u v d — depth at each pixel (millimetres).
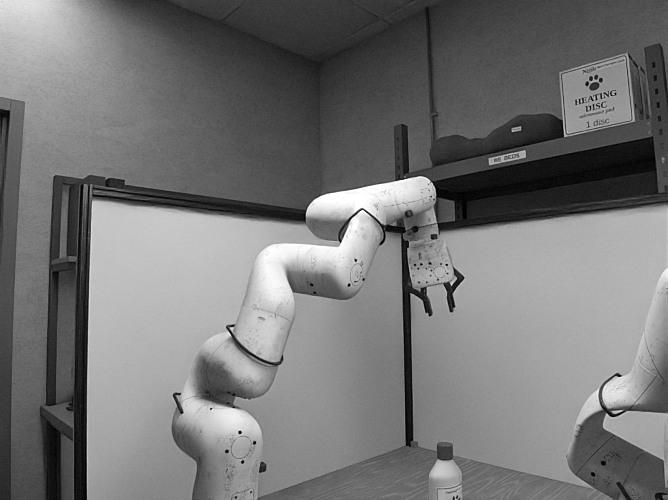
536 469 1356
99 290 1014
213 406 716
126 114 2155
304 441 1363
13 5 1857
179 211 1155
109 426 1005
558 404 1325
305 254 801
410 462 1497
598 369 1256
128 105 2164
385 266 1663
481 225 1530
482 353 1502
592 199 1819
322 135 2960
